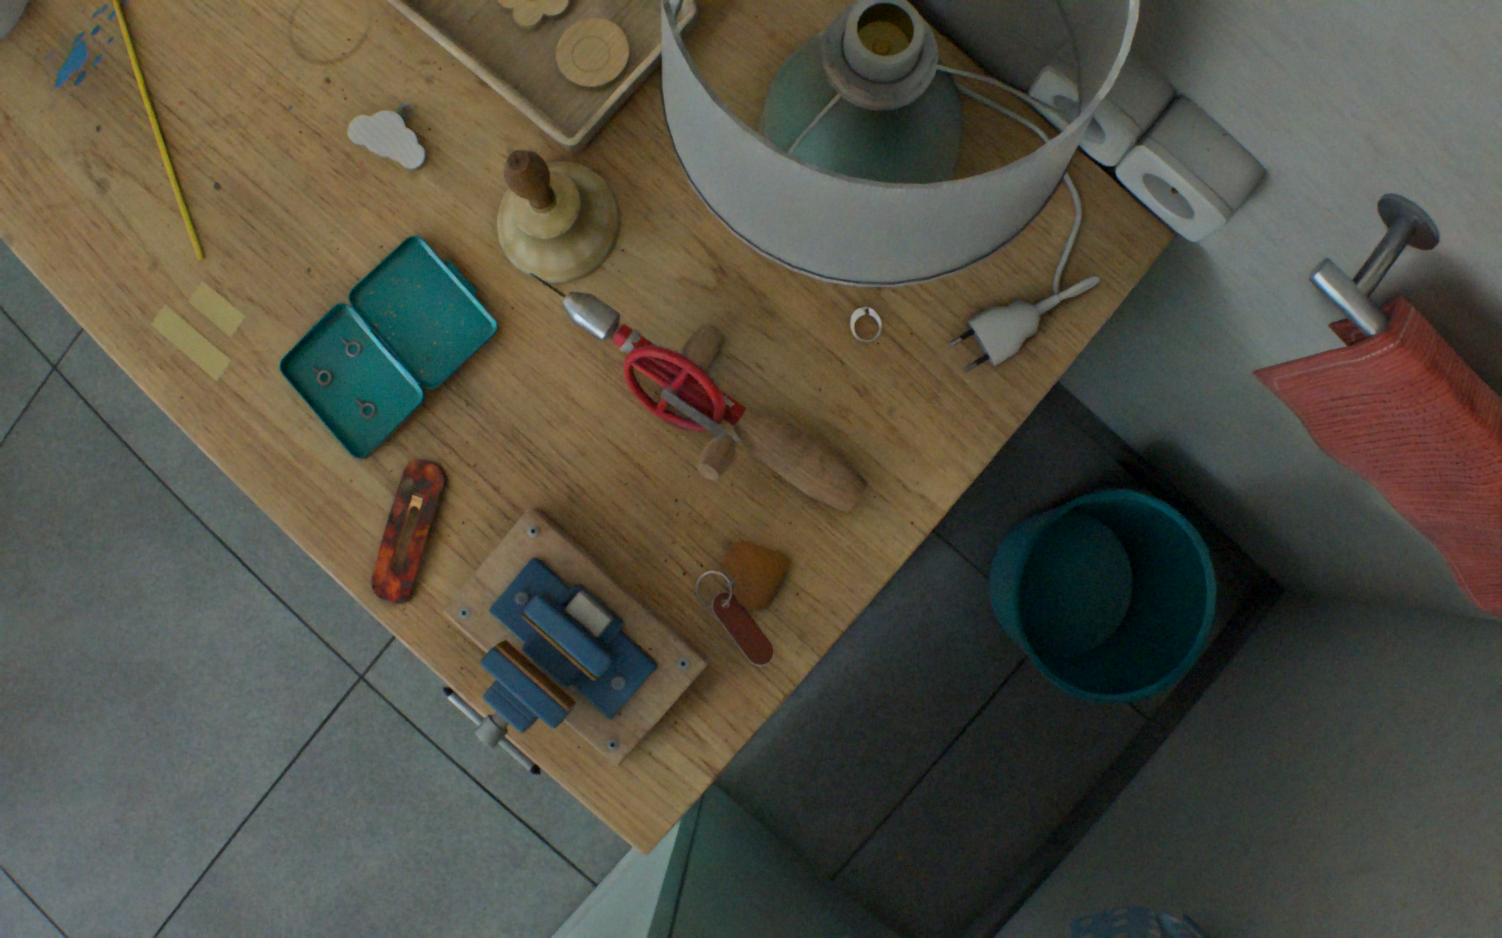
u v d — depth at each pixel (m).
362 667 1.621
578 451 0.877
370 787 1.615
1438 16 0.489
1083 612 1.615
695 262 0.881
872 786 1.612
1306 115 0.646
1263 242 0.819
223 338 0.881
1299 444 1.086
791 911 1.325
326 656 1.621
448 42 0.865
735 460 0.876
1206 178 0.730
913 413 0.876
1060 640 1.614
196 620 1.624
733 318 0.879
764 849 1.491
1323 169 0.679
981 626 1.618
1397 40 0.527
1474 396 0.631
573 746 0.870
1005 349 0.865
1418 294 0.707
